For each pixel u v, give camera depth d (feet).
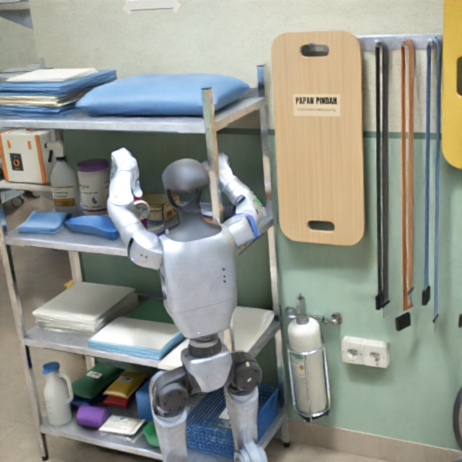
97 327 9.625
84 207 9.826
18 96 8.784
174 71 9.292
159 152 9.762
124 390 10.440
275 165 9.135
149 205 9.419
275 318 9.650
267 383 10.241
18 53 23.512
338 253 9.166
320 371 9.409
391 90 8.261
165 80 8.300
